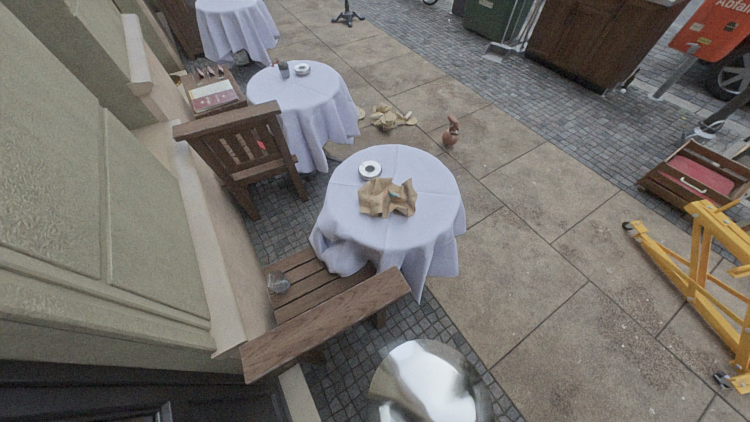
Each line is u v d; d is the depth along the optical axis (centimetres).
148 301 59.3
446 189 119.5
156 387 62.5
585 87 302.4
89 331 43.6
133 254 61.6
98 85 116.0
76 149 60.9
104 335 46.2
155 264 67.9
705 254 152.4
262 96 163.1
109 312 47.5
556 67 318.9
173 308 67.1
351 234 105.6
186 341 64.6
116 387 53.1
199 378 77.1
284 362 68.6
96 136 71.4
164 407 63.0
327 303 77.1
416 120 262.5
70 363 46.1
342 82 183.1
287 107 155.7
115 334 47.6
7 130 46.0
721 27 213.8
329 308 76.3
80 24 101.3
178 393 68.2
